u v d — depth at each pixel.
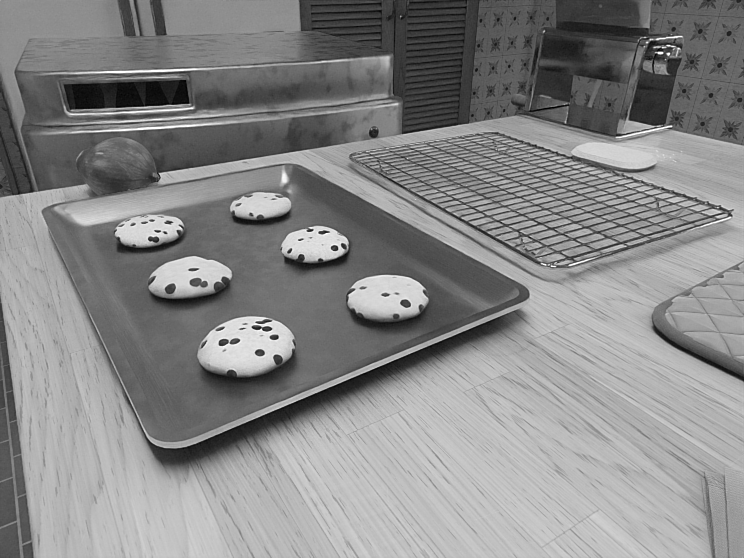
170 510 0.265
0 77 1.638
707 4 2.648
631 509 0.267
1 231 0.538
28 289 0.443
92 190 0.637
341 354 0.369
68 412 0.322
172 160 1.069
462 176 0.689
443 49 2.523
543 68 0.923
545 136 0.852
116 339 0.347
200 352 0.355
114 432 0.309
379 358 0.330
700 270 0.477
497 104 3.614
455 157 0.758
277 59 1.136
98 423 0.315
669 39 0.795
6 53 1.558
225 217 0.569
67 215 0.540
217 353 0.347
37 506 0.267
